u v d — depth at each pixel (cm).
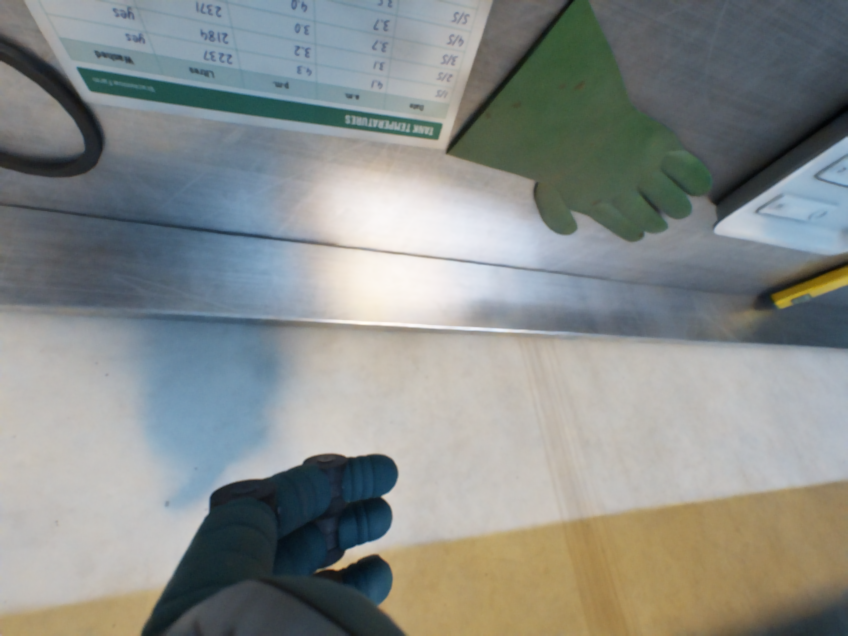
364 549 24.7
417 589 24.6
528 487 30.6
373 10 17.9
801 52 22.6
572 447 33.8
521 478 30.7
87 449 22.4
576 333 38.8
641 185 30.4
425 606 24.3
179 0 16.9
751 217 35.9
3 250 24.7
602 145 26.6
